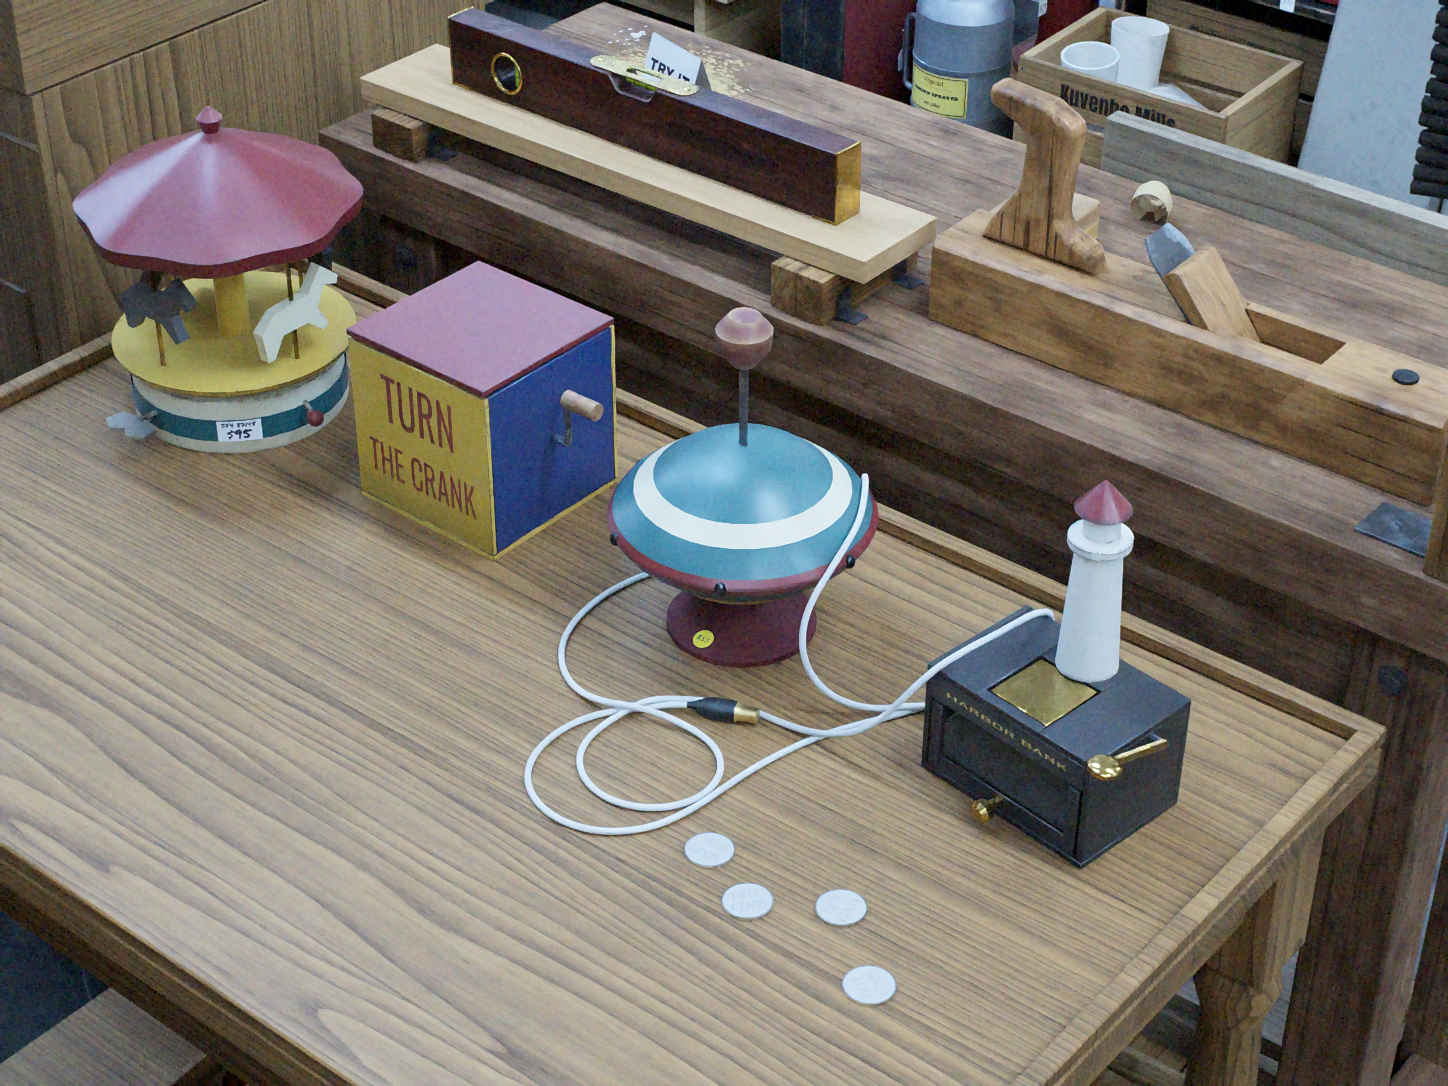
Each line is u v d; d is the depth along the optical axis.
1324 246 1.966
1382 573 1.620
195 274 1.753
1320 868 1.787
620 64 1.971
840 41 3.915
